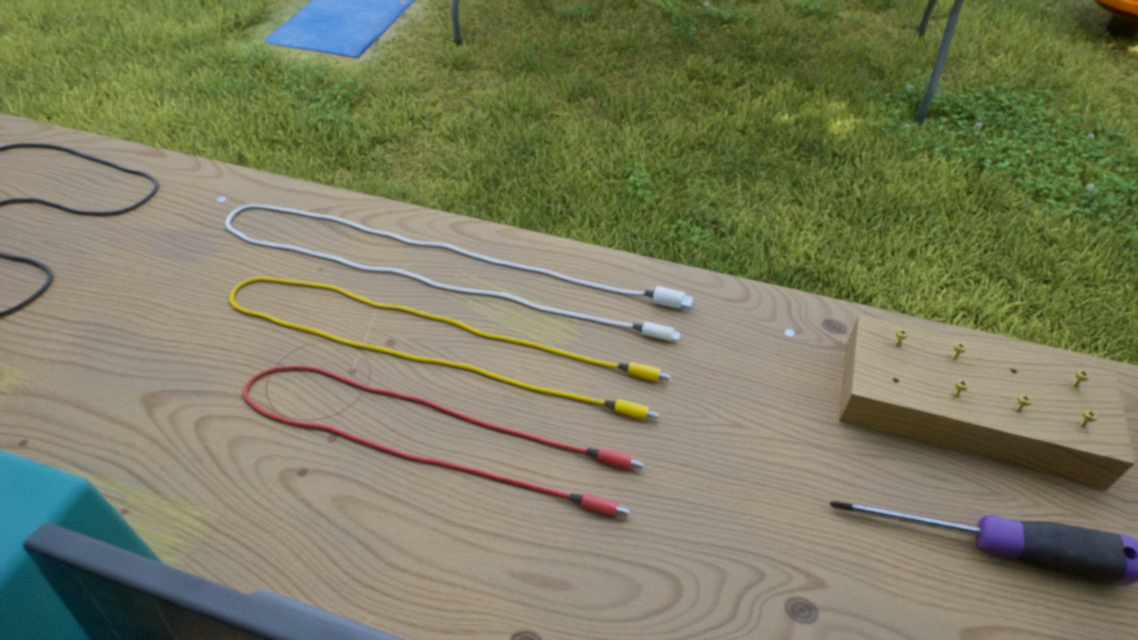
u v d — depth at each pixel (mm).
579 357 645
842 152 2085
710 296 703
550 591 508
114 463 573
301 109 2222
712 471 573
